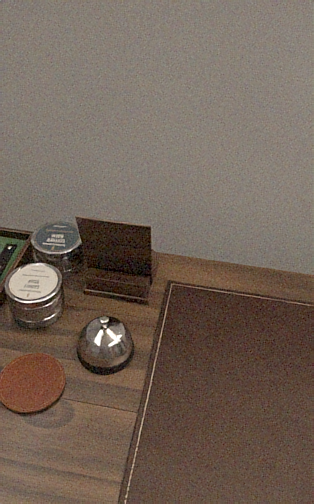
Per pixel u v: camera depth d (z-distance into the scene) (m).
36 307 0.654
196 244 0.916
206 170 0.802
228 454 0.553
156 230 0.912
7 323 0.698
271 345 0.674
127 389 0.620
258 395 0.613
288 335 0.688
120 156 0.816
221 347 0.669
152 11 0.650
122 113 0.761
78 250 0.744
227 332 0.690
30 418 0.586
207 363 0.648
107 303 0.733
